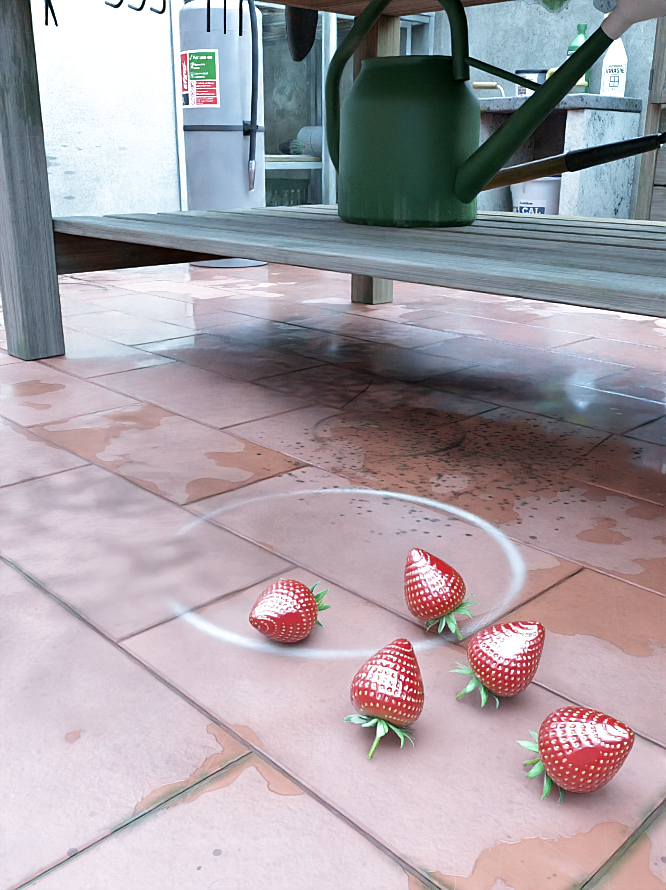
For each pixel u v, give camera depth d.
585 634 0.518
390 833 0.365
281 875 0.343
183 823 0.370
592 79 3.046
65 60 2.420
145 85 2.607
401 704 0.404
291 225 1.096
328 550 0.625
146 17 2.558
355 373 1.128
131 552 0.620
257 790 0.389
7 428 0.896
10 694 0.457
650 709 0.448
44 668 0.480
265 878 0.342
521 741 0.395
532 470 0.785
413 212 1.059
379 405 0.987
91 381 1.082
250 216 1.233
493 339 1.340
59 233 1.189
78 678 0.471
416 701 0.409
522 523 0.673
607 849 0.357
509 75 0.985
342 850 0.356
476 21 3.330
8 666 0.482
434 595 0.491
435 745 0.419
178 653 0.495
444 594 0.491
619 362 1.199
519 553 0.622
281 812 0.376
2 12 1.052
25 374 1.112
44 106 2.409
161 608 0.544
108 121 2.551
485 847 0.358
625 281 0.621
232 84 2.027
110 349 1.256
